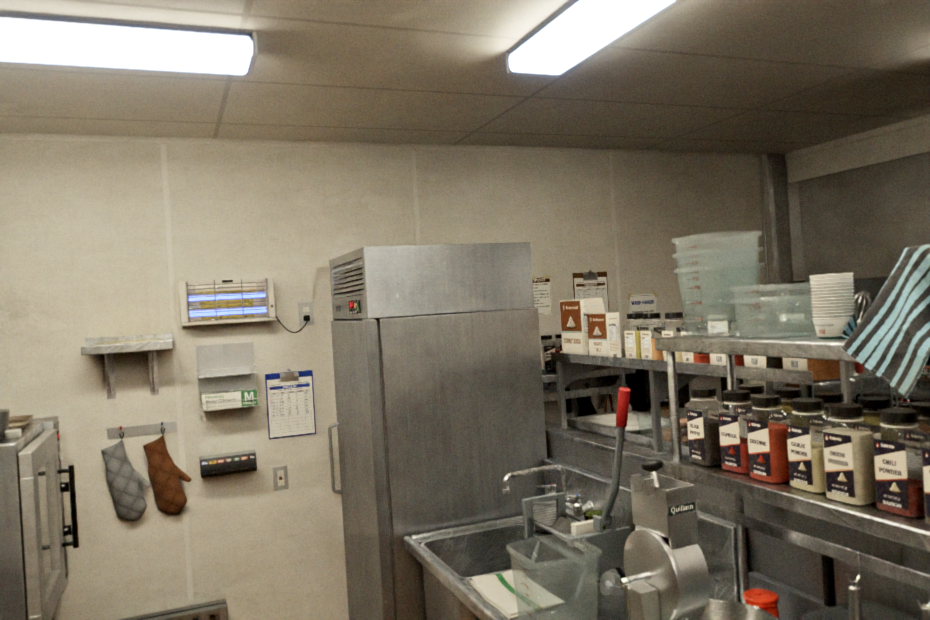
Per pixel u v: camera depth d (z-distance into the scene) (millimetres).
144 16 2072
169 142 3428
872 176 4249
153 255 3394
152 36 2115
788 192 4824
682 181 4520
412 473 3081
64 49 2083
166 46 2130
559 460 3223
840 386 2047
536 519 2703
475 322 3204
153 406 3379
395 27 2266
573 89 3054
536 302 4123
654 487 1749
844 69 3006
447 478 3138
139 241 3374
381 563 3024
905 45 2744
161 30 2128
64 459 3240
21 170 3205
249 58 2261
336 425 3618
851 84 3240
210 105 2966
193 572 3425
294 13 2115
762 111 3637
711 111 3574
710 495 2337
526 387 3288
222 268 3506
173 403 3411
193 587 3423
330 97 2957
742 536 2101
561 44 2291
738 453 1837
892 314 1400
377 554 3053
